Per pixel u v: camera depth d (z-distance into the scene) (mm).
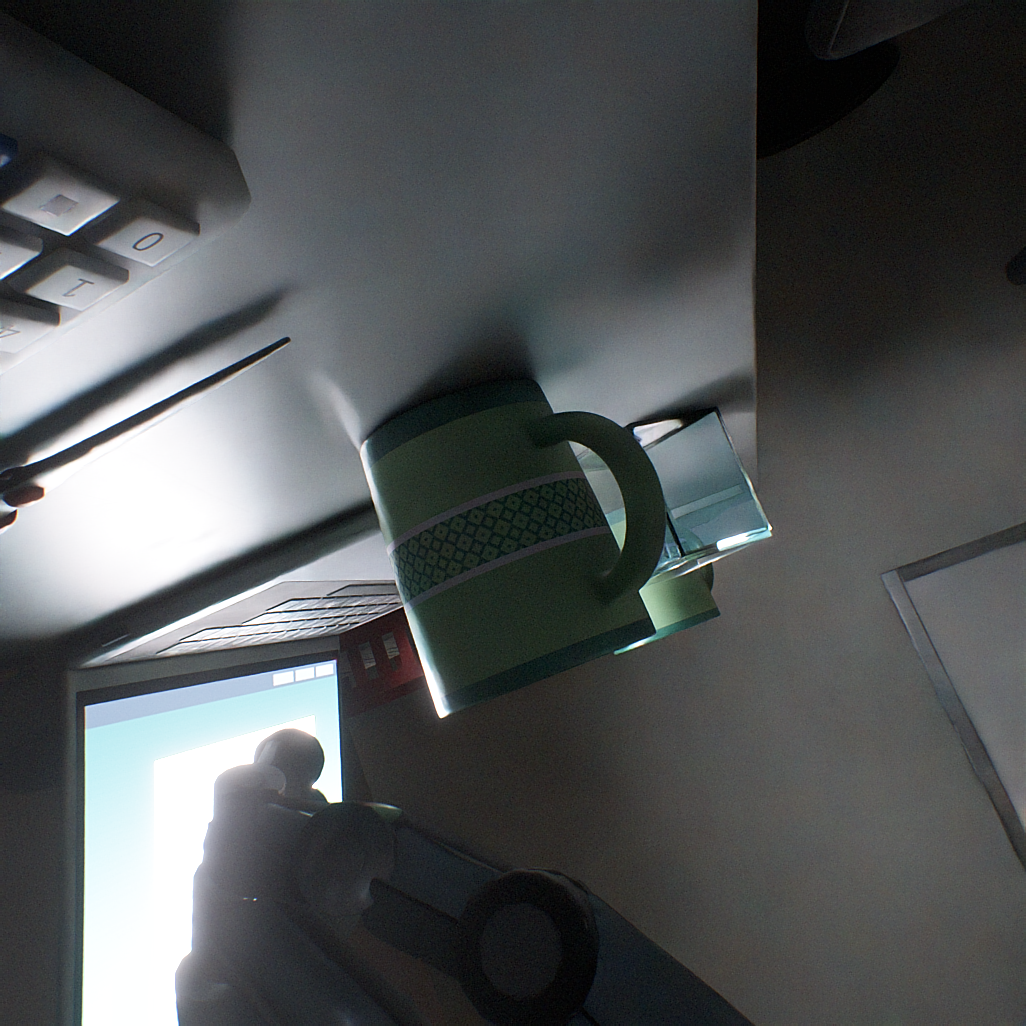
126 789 633
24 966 970
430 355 374
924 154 1684
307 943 208
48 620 543
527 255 322
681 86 261
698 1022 179
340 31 195
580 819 1701
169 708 677
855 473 1660
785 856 1633
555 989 184
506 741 1738
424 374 392
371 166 241
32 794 1053
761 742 1654
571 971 184
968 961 1572
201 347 299
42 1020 968
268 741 278
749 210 358
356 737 1793
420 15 200
